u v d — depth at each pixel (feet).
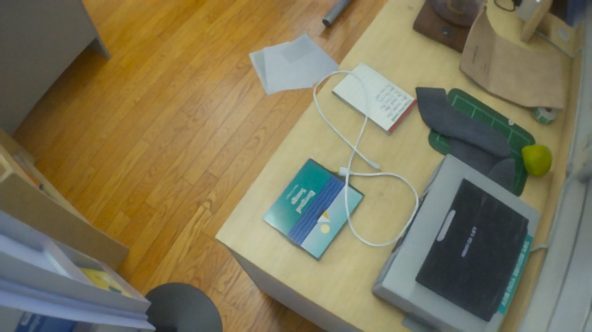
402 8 2.976
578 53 2.785
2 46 3.916
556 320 1.529
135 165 5.440
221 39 6.382
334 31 6.493
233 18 6.587
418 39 2.841
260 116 5.787
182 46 6.324
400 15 2.940
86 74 6.113
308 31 6.477
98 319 1.828
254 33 6.440
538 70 2.731
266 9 6.684
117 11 6.741
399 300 1.894
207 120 5.748
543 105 2.495
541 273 1.981
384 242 2.226
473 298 1.784
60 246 2.122
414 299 1.814
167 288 4.727
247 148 5.579
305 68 6.145
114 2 6.860
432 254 1.874
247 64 6.167
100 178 5.345
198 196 5.282
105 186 5.298
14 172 2.463
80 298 1.768
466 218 1.950
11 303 1.085
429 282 1.819
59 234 3.354
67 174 5.355
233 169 5.449
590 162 1.802
